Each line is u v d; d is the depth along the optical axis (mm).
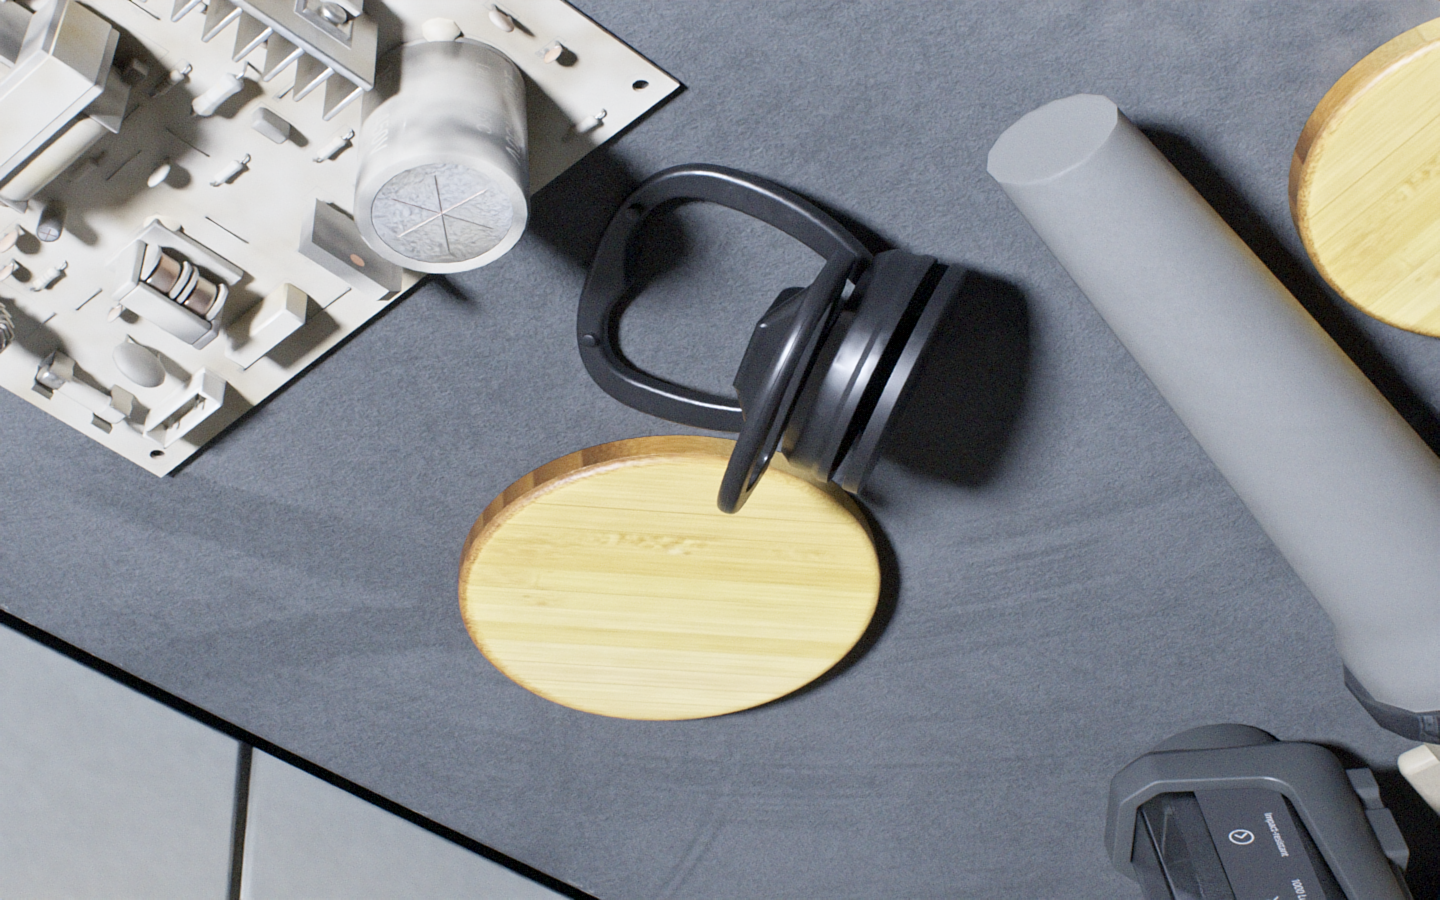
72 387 542
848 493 589
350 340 552
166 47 497
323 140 514
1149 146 487
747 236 540
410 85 483
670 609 596
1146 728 648
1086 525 600
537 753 640
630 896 679
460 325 551
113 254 526
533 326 552
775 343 519
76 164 514
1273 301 506
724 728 638
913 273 513
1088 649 628
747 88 516
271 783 624
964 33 510
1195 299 496
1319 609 624
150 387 537
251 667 615
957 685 633
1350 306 561
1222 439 522
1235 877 599
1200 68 518
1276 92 523
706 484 571
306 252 505
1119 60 516
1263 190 539
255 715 626
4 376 548
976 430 579
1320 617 625
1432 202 531
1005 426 579
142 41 496
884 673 629
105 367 548
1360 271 543
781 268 546
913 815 664
